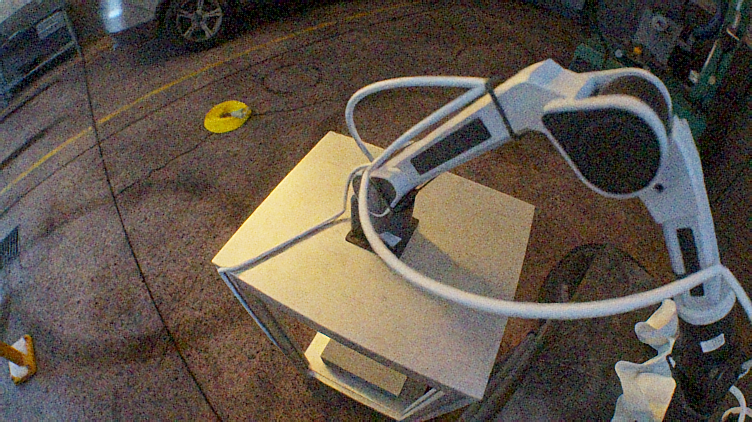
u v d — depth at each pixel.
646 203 0.176
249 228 0.519
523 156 2.000
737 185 1.218
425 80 0.244
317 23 3.363
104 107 2.368
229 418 1.043
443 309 0.443
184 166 1.867
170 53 3.001
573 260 1.283
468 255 0.499
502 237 0.522
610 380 0.389
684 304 0.190
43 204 1.646
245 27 3.355
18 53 2.730
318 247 0.501
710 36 1.993
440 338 0.417
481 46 3.099
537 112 0.207
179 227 1.580
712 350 0.170
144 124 2.163
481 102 0.239
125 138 2.062
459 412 1.094
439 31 3.297
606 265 0.515
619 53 1.798
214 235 1.558
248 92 2.395
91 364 1.086
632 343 0.422
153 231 1.557
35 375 0.978
